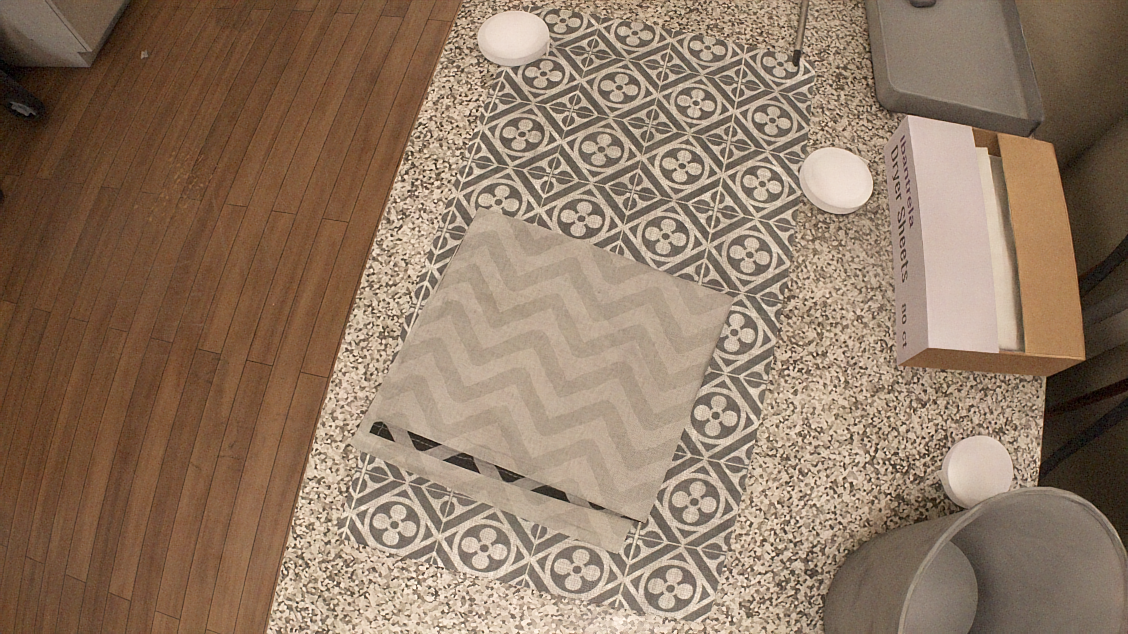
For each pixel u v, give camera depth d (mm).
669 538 449
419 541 452
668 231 512
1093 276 695
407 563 450
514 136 538
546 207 520
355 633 436
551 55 560
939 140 477
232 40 1708
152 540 1337
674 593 438
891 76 548
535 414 471
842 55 559
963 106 508
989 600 409
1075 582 326
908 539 359
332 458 471
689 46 561
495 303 494
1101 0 624
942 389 473
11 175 1620
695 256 506
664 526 451
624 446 463
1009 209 481
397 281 507
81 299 1503
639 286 492
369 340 495
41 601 1291
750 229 511
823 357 483
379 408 475
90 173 1605
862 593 366
